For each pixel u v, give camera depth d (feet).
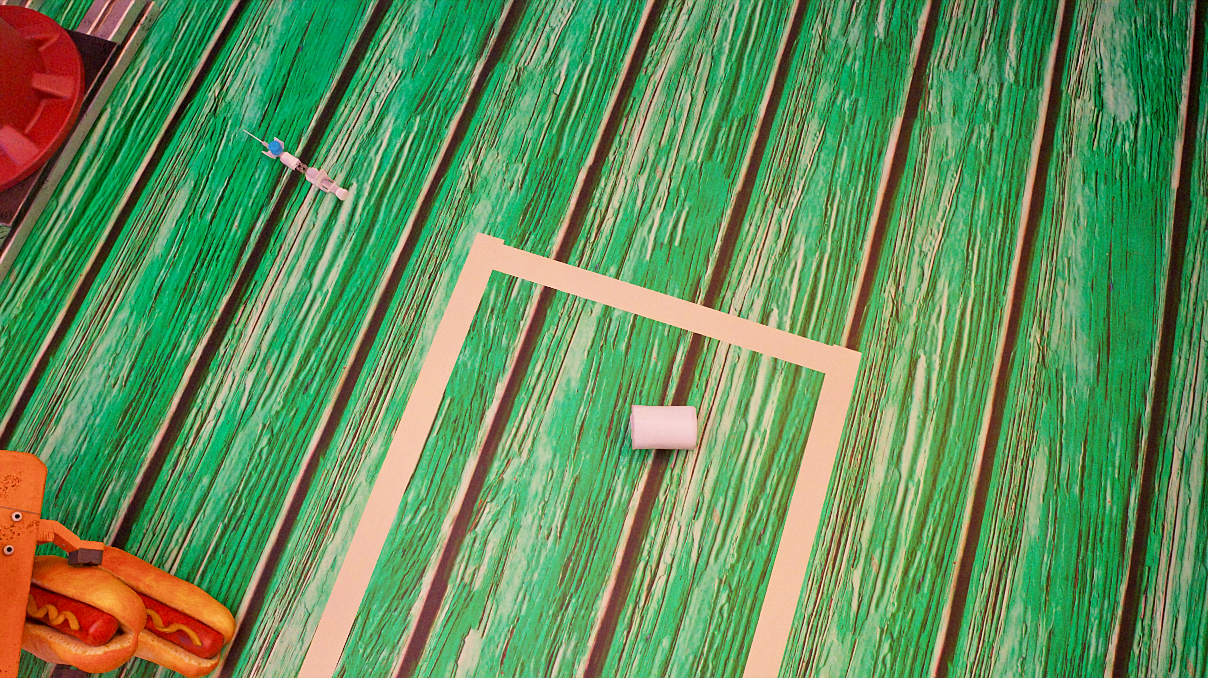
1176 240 2.615
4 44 2.384
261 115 2.735
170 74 2.784
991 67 2.806
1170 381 2.473
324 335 2.505
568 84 2.773
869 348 2.500
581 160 2.687
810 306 2.540
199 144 2.702
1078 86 2.787
